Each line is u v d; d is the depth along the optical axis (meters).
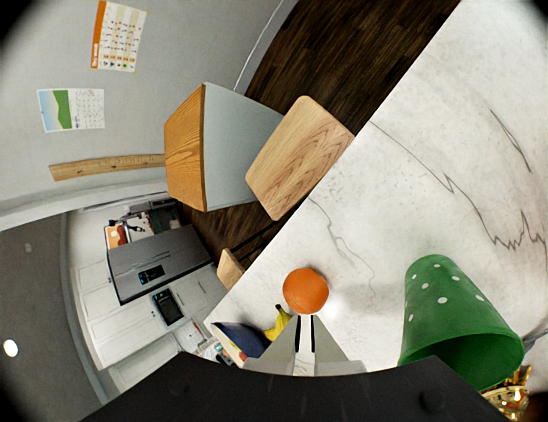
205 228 2.560
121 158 0.850
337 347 0.058
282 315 0.223
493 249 0.061
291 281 0.167
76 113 0.367
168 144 0.836
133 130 0.796
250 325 0.394
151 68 0.562
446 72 0.053
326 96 0.843
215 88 0.505
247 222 1.717
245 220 1.730
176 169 0.797
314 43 0.722
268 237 1.563
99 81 0.368
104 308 1.133
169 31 0.434
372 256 0.142
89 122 0.479
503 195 0.051
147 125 0.860
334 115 0.860
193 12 0.407
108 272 1.441
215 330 0.414
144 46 0.414
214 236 2.394
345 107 0.799
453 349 0.051
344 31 0.574
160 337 1.488
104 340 0.890
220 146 0.632
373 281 0.146
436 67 0.056
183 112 0.597
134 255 1.739
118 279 1.386
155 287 1.774
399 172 0.108
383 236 0.131
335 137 0.362
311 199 0.171
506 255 0.052
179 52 0.597
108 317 1.103
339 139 0.357
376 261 0.140
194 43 0.604
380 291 0.143
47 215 0.440
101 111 0.505
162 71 0.632
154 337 1.347
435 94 0.067
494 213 0.059
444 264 0.080
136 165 1.008
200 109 0.492
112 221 1.952
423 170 0.094
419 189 0.100
